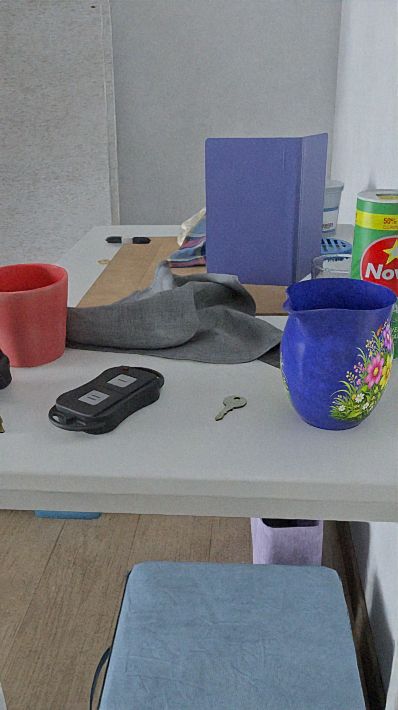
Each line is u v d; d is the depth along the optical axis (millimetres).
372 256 626
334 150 1736
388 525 1006
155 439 543
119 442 540
